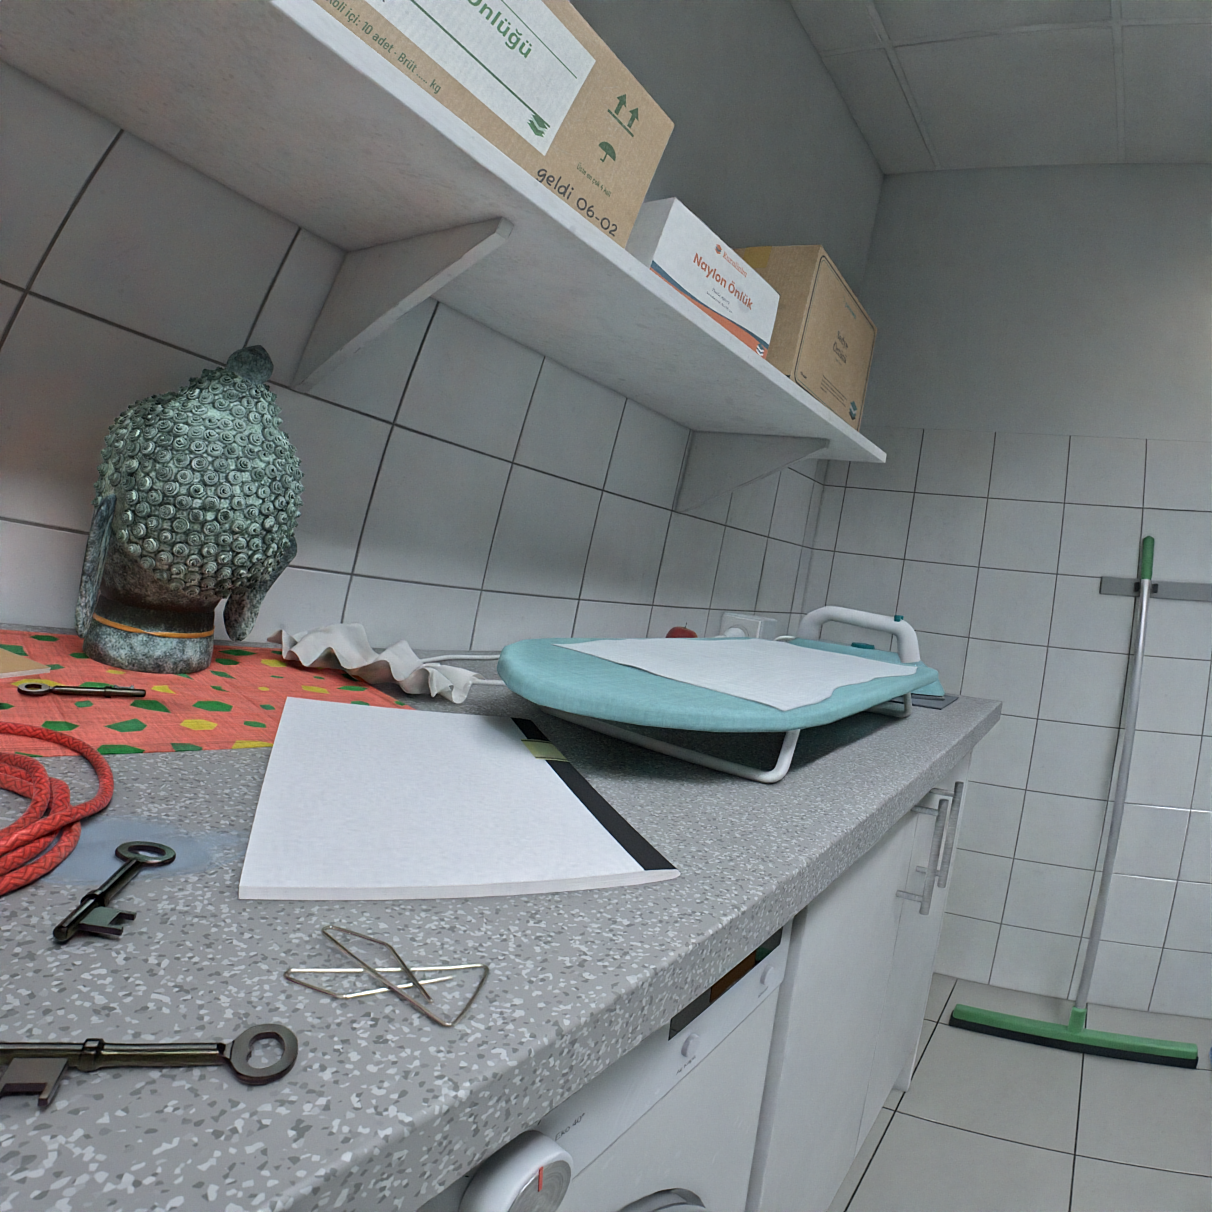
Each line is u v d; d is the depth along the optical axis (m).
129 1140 0.061
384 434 0.661
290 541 0.456
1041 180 2.010
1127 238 1.855
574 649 0.569
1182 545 1.537
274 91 0.331
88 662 0.295
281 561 0.450
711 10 1.181
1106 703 1.465
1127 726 1.352
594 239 0.551
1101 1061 0.974
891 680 0.735
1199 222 1.803
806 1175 0.437
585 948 0.207
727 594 1.411
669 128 0.663
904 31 1.537
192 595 0.345
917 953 0.829
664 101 1.094
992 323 1.893
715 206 1.289
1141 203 1.880
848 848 0.408
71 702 0.236
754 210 1.434
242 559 0.371
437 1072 0.118
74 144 0.324
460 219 0.512
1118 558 1.575
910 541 1.748
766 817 0.409
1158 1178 0.641
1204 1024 1.089
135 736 0.237
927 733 0.773
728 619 1.235
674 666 0.591
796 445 1.197
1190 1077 0.902
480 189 0.461
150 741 0.239
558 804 0.338
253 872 0.172
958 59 1.615
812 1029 0.451
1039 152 1.959
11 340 0.303
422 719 0.423
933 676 0.869
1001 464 1.745
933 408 1.859
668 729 0.604
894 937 0.693
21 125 0.283
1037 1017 1.146
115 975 0.100
